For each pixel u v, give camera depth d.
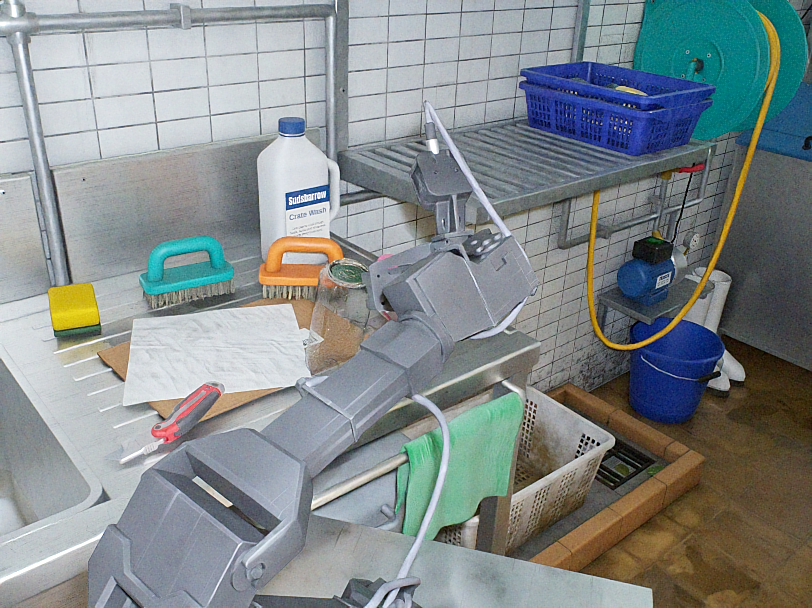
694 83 1.683
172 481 0.448
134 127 1.276
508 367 1.143
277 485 0.437
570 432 2.042
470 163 1.506
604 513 1.947
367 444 1.292
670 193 2.489
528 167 1.497
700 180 2.543
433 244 0.686
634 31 2.052
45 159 1.171
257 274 1.367
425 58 1.623
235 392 1.013
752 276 2.625
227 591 0.406
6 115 1.145
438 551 0.929
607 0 1.933
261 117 1.422
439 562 0.913
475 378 1.099
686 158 1.650
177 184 1.340
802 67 1.924
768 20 1.939
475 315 0.556
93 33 1.181
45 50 1.146
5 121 1.147
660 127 1.607
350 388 0.503
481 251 0.593
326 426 0.478
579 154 1.601
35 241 1.219
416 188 0.682
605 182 1.486
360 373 0.514
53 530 0.783
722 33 1.866
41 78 1.157
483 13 1.681
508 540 1.836
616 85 1.688
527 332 2.252
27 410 1.020
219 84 1.345
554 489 1.862
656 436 2.251
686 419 2.484
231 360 1.083
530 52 1.823
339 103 1.503
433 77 1.656
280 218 1.320
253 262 1.414
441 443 1.004
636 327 2.536
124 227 1.306
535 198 1.363
